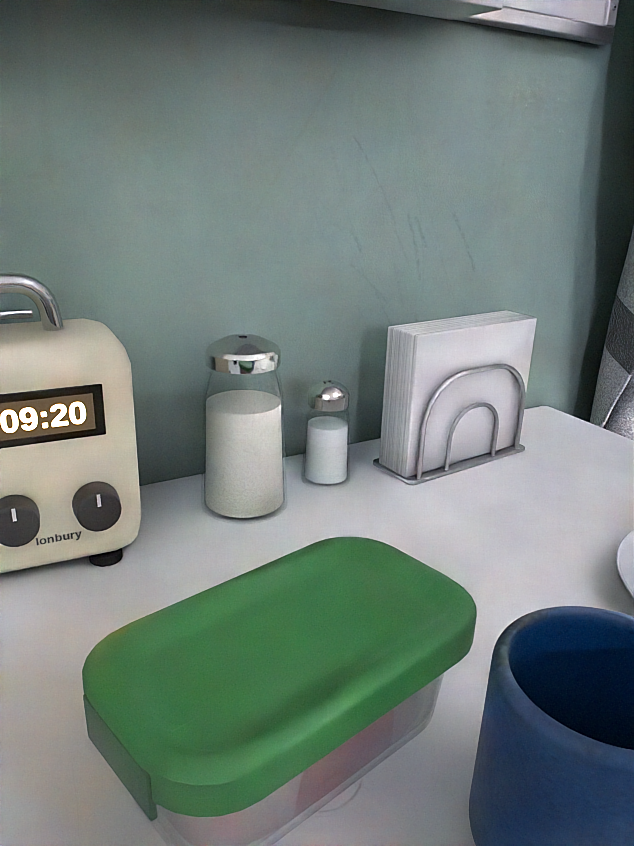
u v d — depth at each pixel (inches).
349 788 11.82
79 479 16.31
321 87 21.20
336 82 21.38
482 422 24.59
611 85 27.09
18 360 14.98
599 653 11.13
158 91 18.90
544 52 24.95
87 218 19.08
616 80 27.14
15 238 18.34
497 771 9.64
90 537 16.94
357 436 26.50
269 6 19.61
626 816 8.44
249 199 21.24
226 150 20.39
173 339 21.51
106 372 15.78
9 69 16.99
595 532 20.41
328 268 23.44
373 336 25.32
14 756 12.20
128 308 20.49
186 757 9.07
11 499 15.48
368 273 24.31
